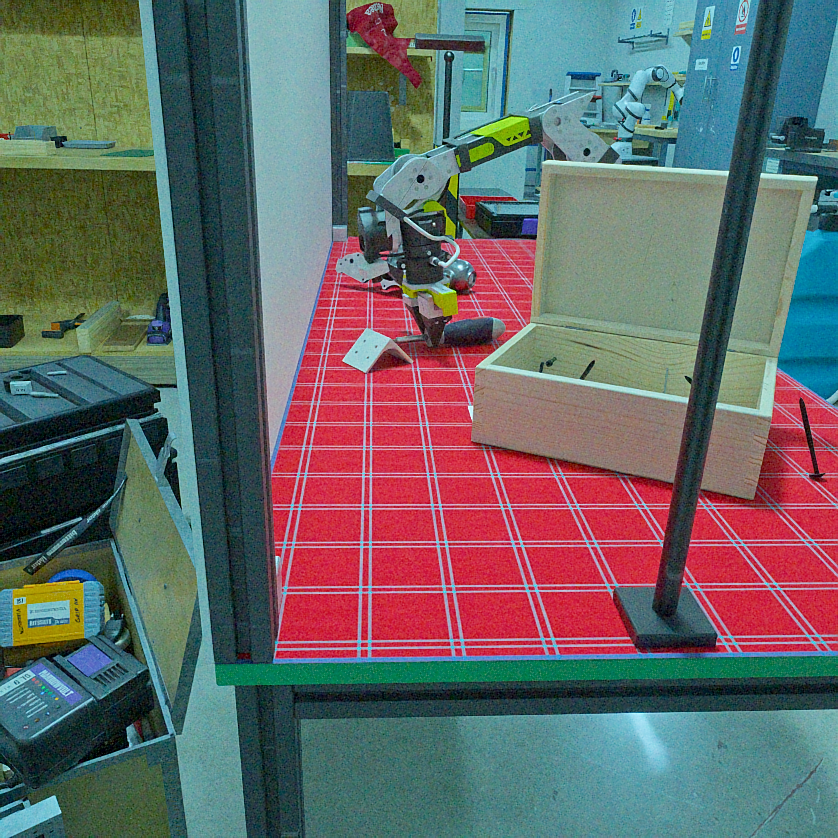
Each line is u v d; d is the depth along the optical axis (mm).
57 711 1043
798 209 840
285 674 536
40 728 1017
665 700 578
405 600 602
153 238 3383
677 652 555
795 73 4812
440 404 984
